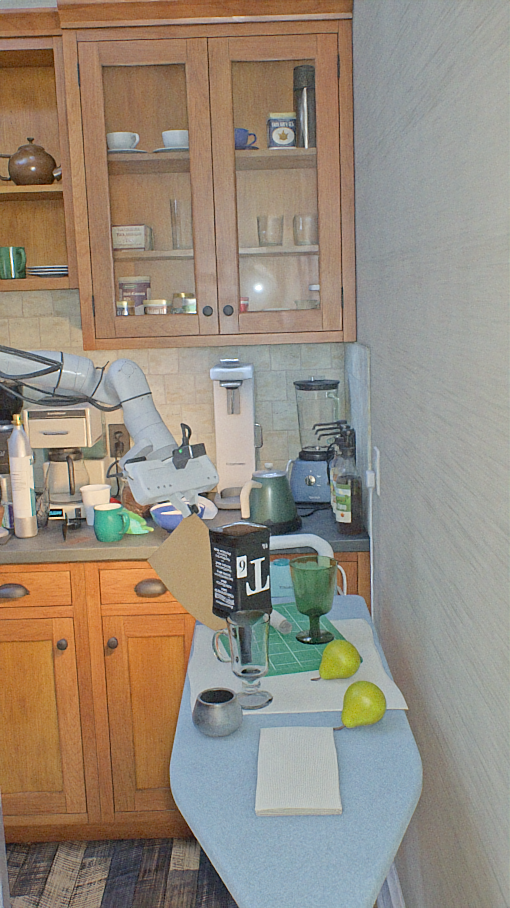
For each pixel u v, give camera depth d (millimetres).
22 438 2453
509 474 1050
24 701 2479
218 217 2539
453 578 1381
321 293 2577
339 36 2458
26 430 2627
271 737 1382
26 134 2803
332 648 1585
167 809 2528
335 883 1052
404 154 1694
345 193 2529
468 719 1309
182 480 1693
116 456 2897
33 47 2516
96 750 2497
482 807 1240
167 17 2431
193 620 2433
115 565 2406
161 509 2558
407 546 1812
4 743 2500
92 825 2617
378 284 2110
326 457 2701
